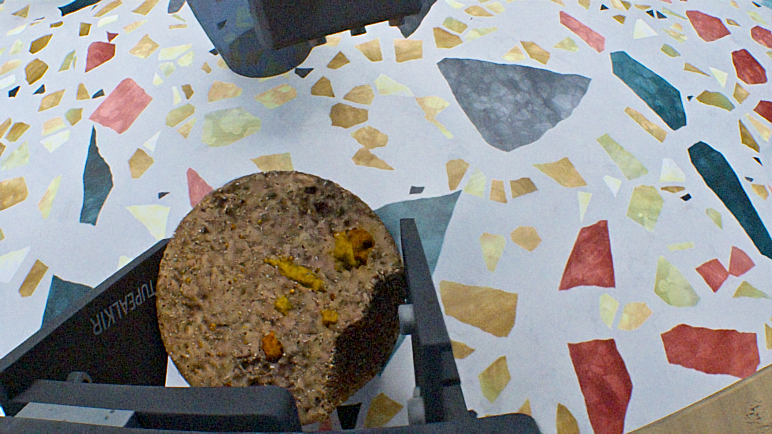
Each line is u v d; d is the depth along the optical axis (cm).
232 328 11.5
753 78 27.8
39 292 18.0
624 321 18.2
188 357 11.3
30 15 30.3
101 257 19.2
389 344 13.5
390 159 22.4
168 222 20.3
